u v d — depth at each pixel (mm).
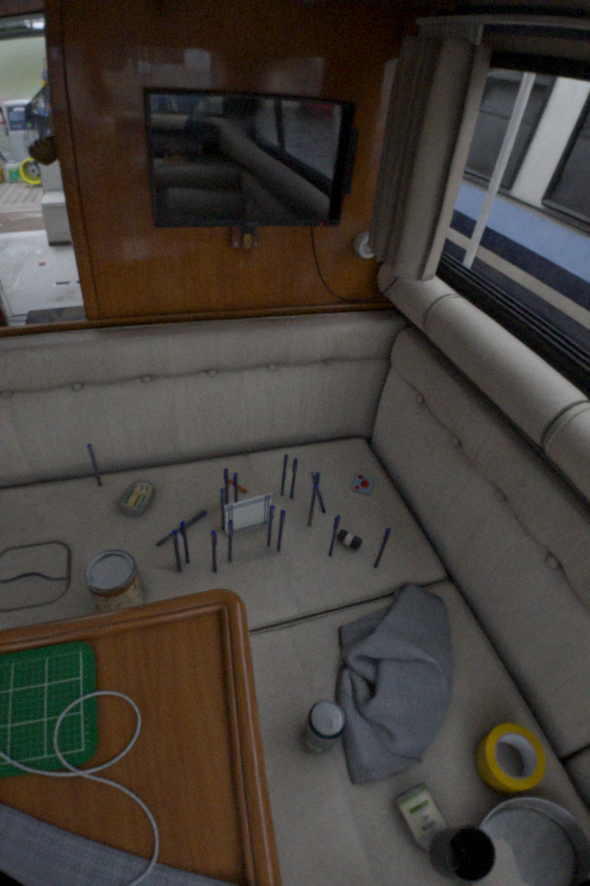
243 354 1184
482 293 1028
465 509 1050
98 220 991
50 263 4055
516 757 798
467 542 1056
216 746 574
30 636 644
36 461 1193
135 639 675
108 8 741
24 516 1123
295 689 874
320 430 1455
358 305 1331
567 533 777
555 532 804
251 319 1213
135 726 580
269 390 1292
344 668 907
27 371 1030
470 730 834
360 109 1004
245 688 624
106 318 1132
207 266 1139
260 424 1352
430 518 1205
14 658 623
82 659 637
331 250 1214
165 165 896
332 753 794
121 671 635
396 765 771
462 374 1099
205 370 1222
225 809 517
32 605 961
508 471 902
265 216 1027
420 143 824
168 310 1181
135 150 924
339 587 1062
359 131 1037
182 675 642
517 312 956
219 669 654
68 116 840
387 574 1101
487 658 957
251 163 945
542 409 784
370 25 891
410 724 826
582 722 766
